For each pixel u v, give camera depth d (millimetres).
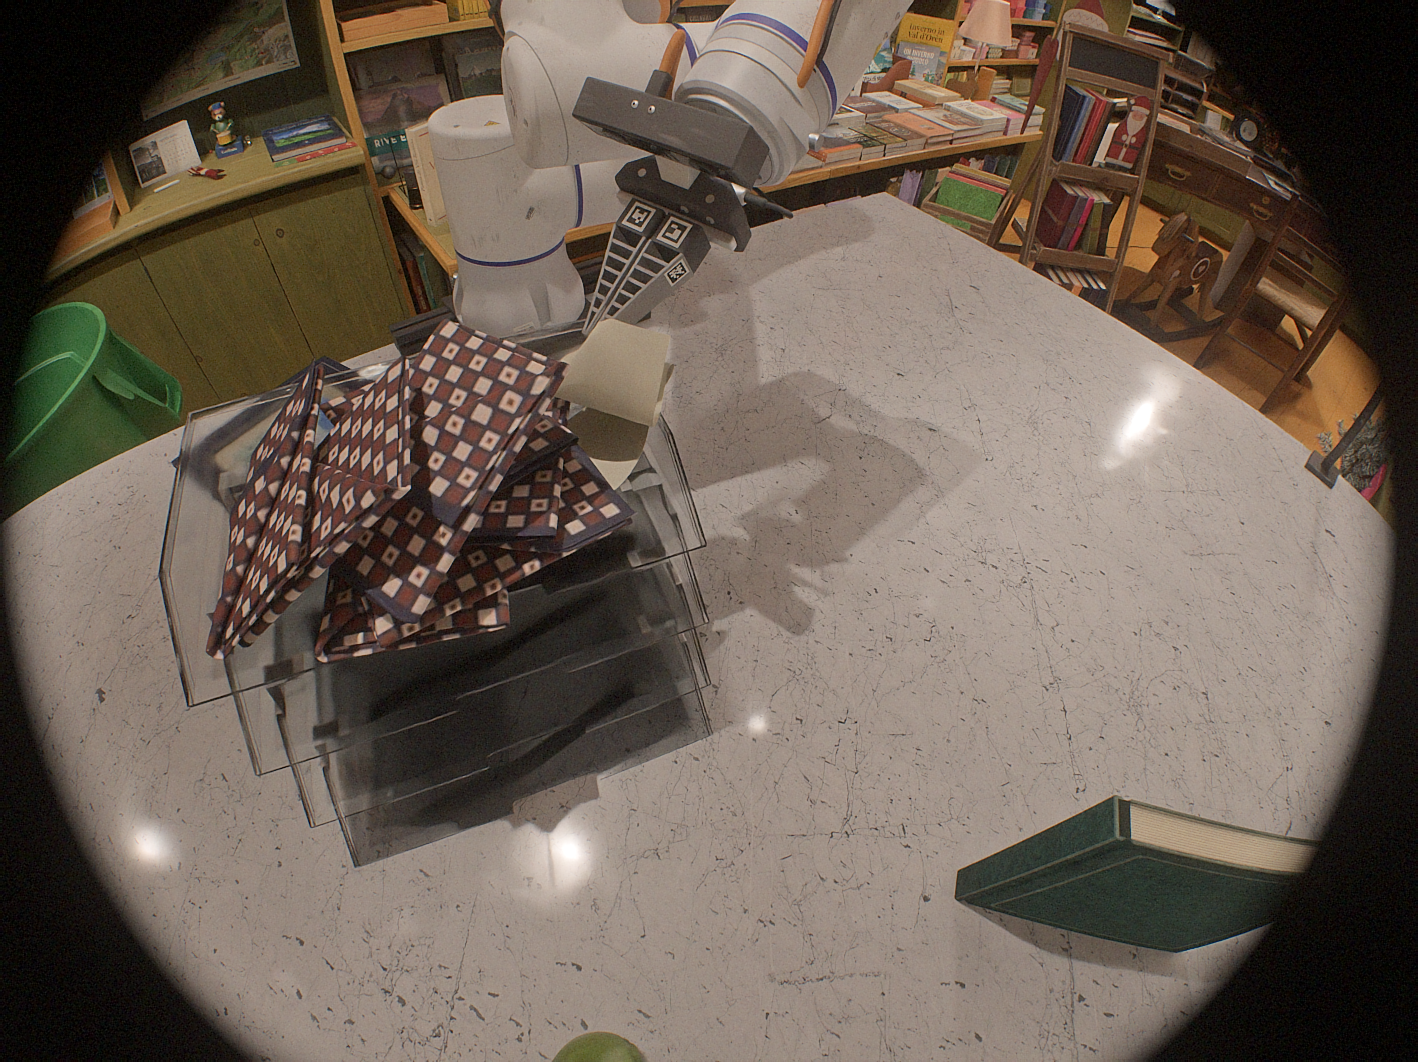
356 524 301
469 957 444
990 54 2786
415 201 1614
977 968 452
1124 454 853
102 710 537
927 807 535
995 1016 428
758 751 563
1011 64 2897
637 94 334
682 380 905
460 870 484
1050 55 1763
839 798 539
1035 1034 418
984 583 696
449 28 1534
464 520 327
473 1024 414
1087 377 970
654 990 438
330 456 363
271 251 1585
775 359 949
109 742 518
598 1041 379
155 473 743
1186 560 732
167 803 491
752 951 459
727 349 960
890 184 2201
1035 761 564
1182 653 645
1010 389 933
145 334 1502
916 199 2242
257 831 487
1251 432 913
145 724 535
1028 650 642
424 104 1770
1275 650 649
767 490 772
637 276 393
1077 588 697
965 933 469
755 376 919
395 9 1525
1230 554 742
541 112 415
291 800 507
